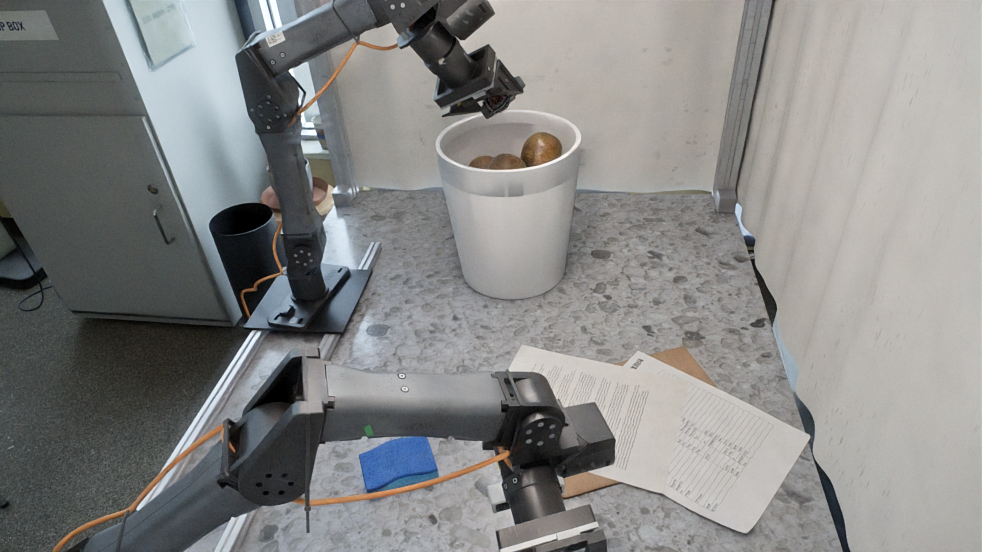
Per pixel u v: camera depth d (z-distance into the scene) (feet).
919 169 2.095
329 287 3.984
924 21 2.117
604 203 4.795
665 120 4.537
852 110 2.686
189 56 6.585
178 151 6.487
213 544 2.762
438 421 1.985
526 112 3.939
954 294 1.928
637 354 3.482
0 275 8.768
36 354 7.642
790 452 2.929
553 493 2.190
